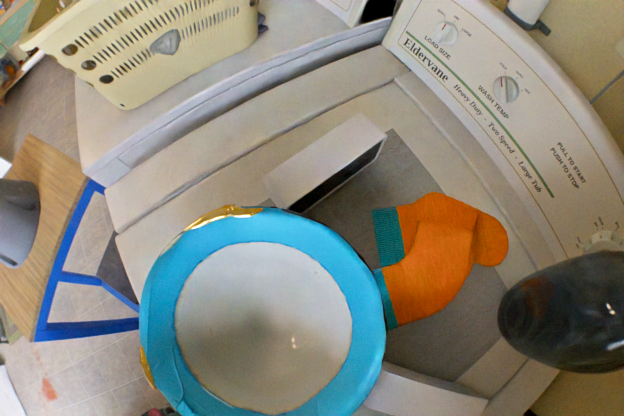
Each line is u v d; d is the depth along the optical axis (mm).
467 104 380
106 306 1141
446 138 403
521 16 298
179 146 390
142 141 428
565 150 269
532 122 299
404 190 364
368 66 440
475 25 303
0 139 1550
